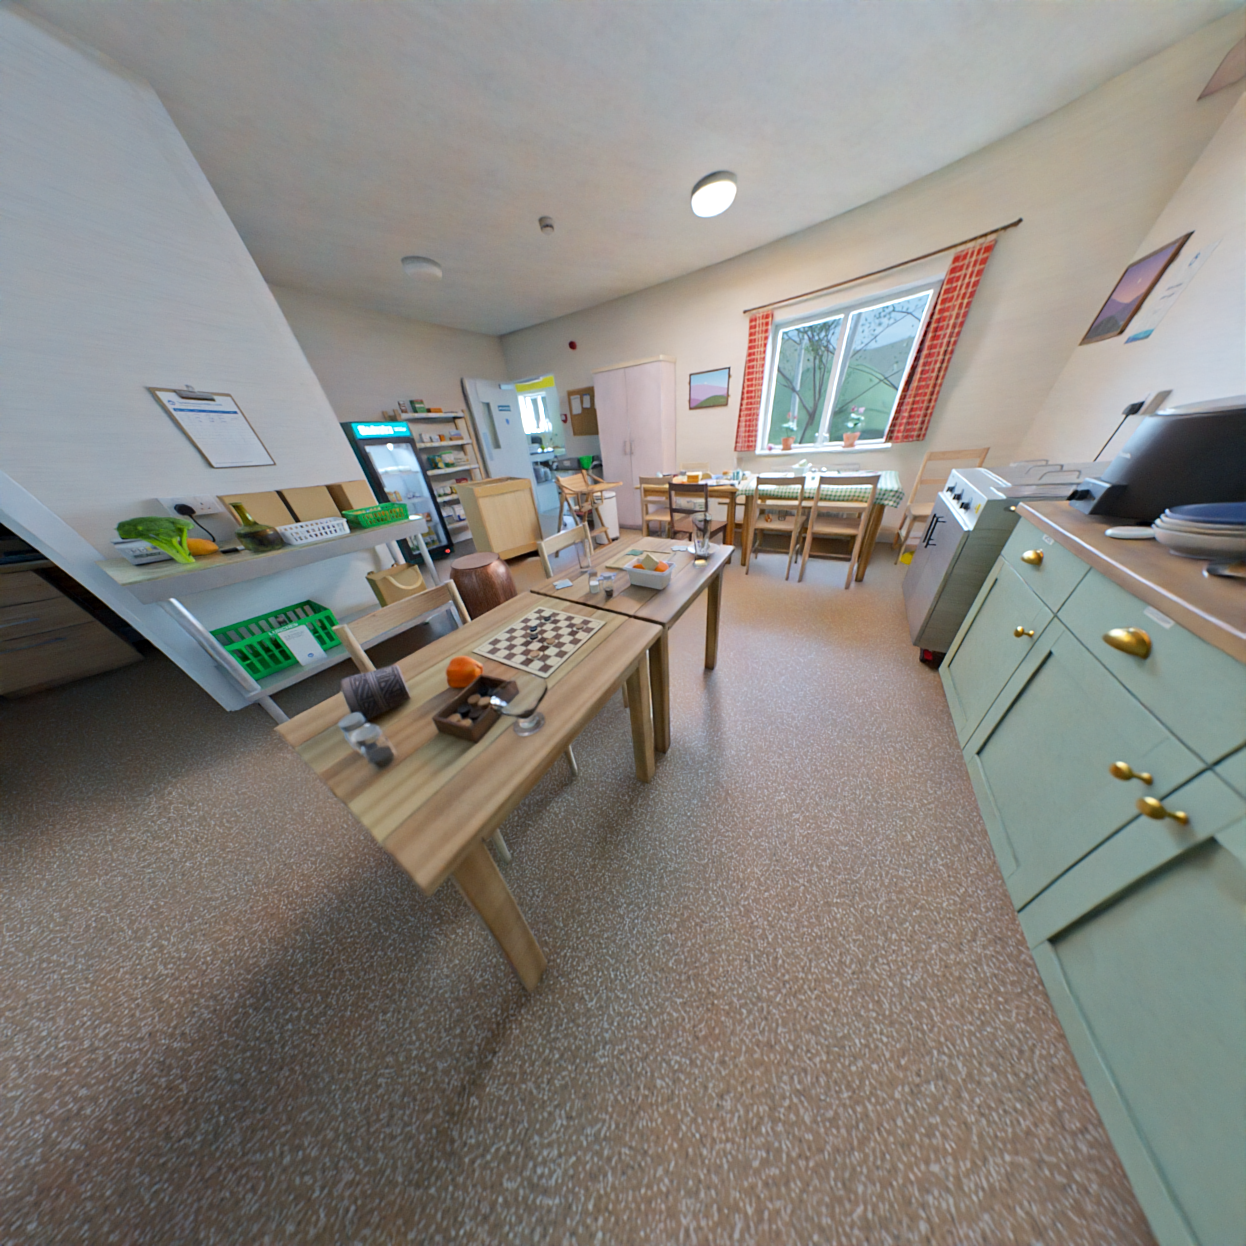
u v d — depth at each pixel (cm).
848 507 241.2
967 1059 80.1
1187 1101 61.3
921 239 257.1
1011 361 259.8
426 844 53.9
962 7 156.4
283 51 143.7
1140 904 67.8
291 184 200.7
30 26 144.3
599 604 120.4
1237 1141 57.0
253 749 172.9
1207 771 61.6
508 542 362.7
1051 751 90.8
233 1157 80.4
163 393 164.0
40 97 145.0
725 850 113.9
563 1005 88.3
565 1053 82.6
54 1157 86.1
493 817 57.7
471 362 454.3
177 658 180.8
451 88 152.5
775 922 97.9
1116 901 71.3
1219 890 59.2
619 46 142.7
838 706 163.5
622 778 139.6
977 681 131.8
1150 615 75.0
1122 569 80.6
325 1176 76.4
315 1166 77.4
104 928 117.7
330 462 211.3
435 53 141.7
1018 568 122.8
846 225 271.0
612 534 411.0
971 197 242.4
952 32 163.9
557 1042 83.9
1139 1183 66.0
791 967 90.7
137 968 107.9
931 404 280.9
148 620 171.1
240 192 208.6
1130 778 68.4
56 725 205.4
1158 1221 64.1
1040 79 199.3
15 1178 85.5
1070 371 242.8
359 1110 81.1
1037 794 92.3
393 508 195.8
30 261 144.1
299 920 110.2
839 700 166.8
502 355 489.0
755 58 153.7
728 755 144.8
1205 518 77.7
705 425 384.2
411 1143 77.0
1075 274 236.7
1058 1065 80.3
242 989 99.7
